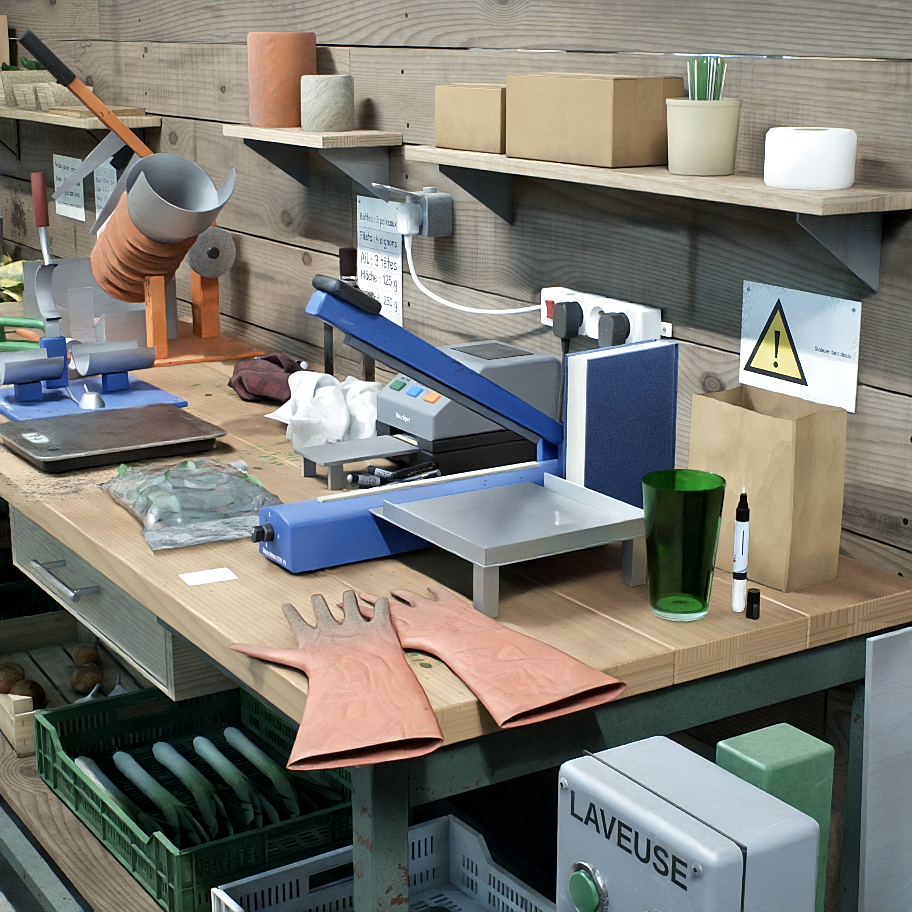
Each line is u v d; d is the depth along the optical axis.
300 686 1.583
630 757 0.895
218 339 3.271
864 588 1.859
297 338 3.146
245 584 1.869
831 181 1.793
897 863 0.930
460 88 2.315
